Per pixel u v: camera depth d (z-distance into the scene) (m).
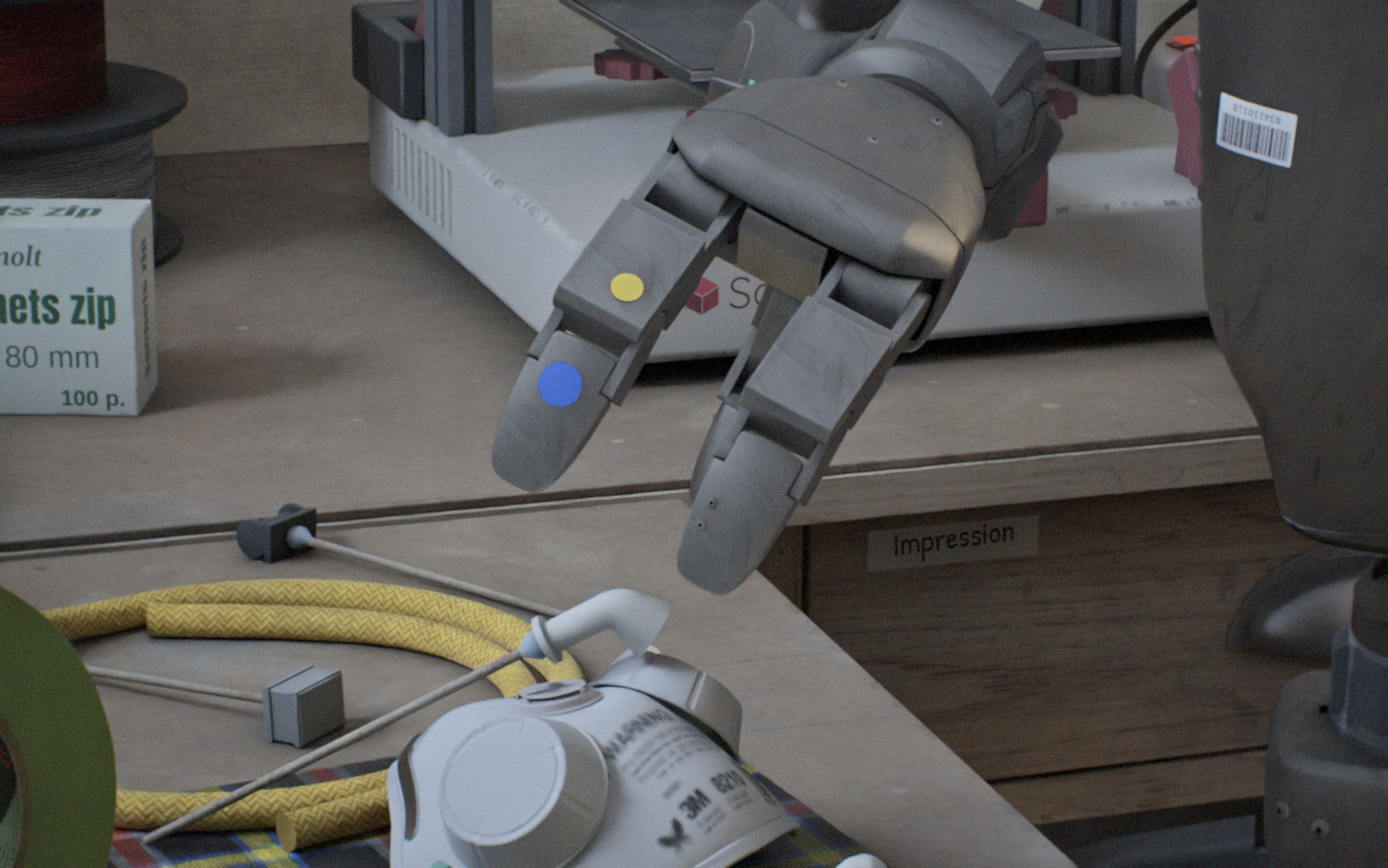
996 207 1.149
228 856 1.035
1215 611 1.495
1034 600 1.468
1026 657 1.474
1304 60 1.120
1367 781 1.196
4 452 1.404
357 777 1.063
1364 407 1.150
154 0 1.878
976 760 1.479
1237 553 1.491
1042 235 1.521
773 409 0.988
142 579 1.264
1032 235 1.520
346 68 1.921
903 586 1.448
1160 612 1.487
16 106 1.630
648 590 1.256
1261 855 1.238
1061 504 1.460
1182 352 1.545
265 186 1.829
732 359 1.531
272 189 1.822
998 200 1.148
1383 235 1.129
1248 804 2.207
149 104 1.670
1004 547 1.457
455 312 1.601
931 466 1.405
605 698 1.004
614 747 0.981
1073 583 1.471
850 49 1.097
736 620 1.228
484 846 0.961
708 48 1.575
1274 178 1.137
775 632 1.217
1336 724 1.229
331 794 1.055
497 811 0.964
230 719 1.140
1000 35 1.107
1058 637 1.476
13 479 1.371
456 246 1.633
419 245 1.715
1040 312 1.531
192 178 1.845
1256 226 1.146
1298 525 1.177
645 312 0.998
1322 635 1.485
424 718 1.142
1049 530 1.462
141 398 1.453
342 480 1.372
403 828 1.016
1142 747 1.501
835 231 1.013
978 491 1.413
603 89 1.744
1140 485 1.434
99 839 0.919
